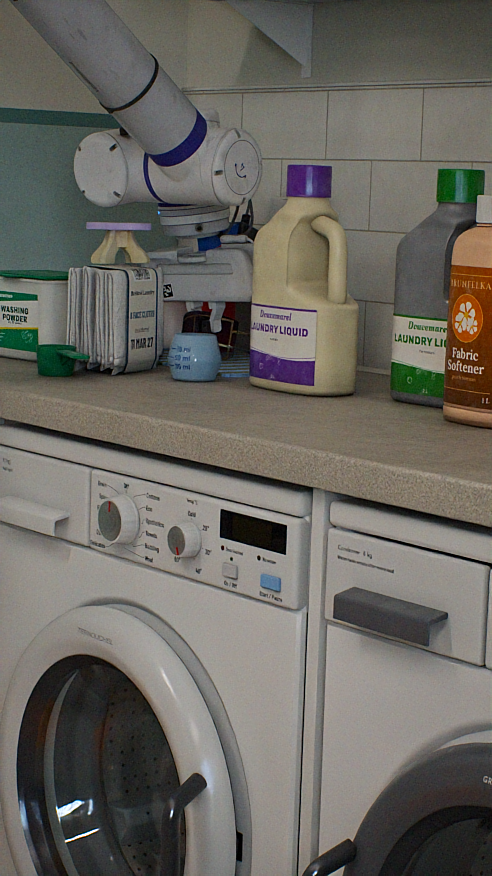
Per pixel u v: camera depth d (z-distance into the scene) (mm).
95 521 2192
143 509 2114
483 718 1721
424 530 1762
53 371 2466
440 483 1719
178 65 2992
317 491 1889
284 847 1960
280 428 2015
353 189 2695
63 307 2634
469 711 1735
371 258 2673
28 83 2823
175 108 2339
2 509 2308
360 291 2695
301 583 1918
